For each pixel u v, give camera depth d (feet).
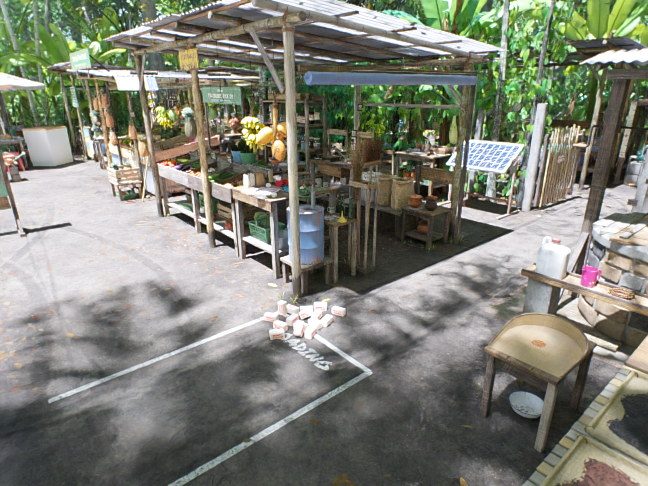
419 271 14.457
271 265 15.038
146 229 19.053
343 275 14.187
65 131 36.753
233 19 11.474
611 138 10.923
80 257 15.869
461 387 8.821
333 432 7.684
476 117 23.088
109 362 9.714
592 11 29.195
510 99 21.517
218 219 18.186
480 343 10.342
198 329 11.033
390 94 25.923
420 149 23.781
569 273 10.640
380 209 18.006
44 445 7.400
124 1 61.563
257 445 7.414
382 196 18.078
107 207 22.716
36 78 86.019
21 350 10.189
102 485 6.681
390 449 7.313
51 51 43.031
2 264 15.288
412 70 12.704
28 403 8.366
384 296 12.726
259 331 10.923
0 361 9.766
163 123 17.423
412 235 17.026
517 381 8.882
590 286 9.980
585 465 4.563
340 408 8.262
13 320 11.531
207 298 12.679
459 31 22.054
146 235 18.237
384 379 9.080
